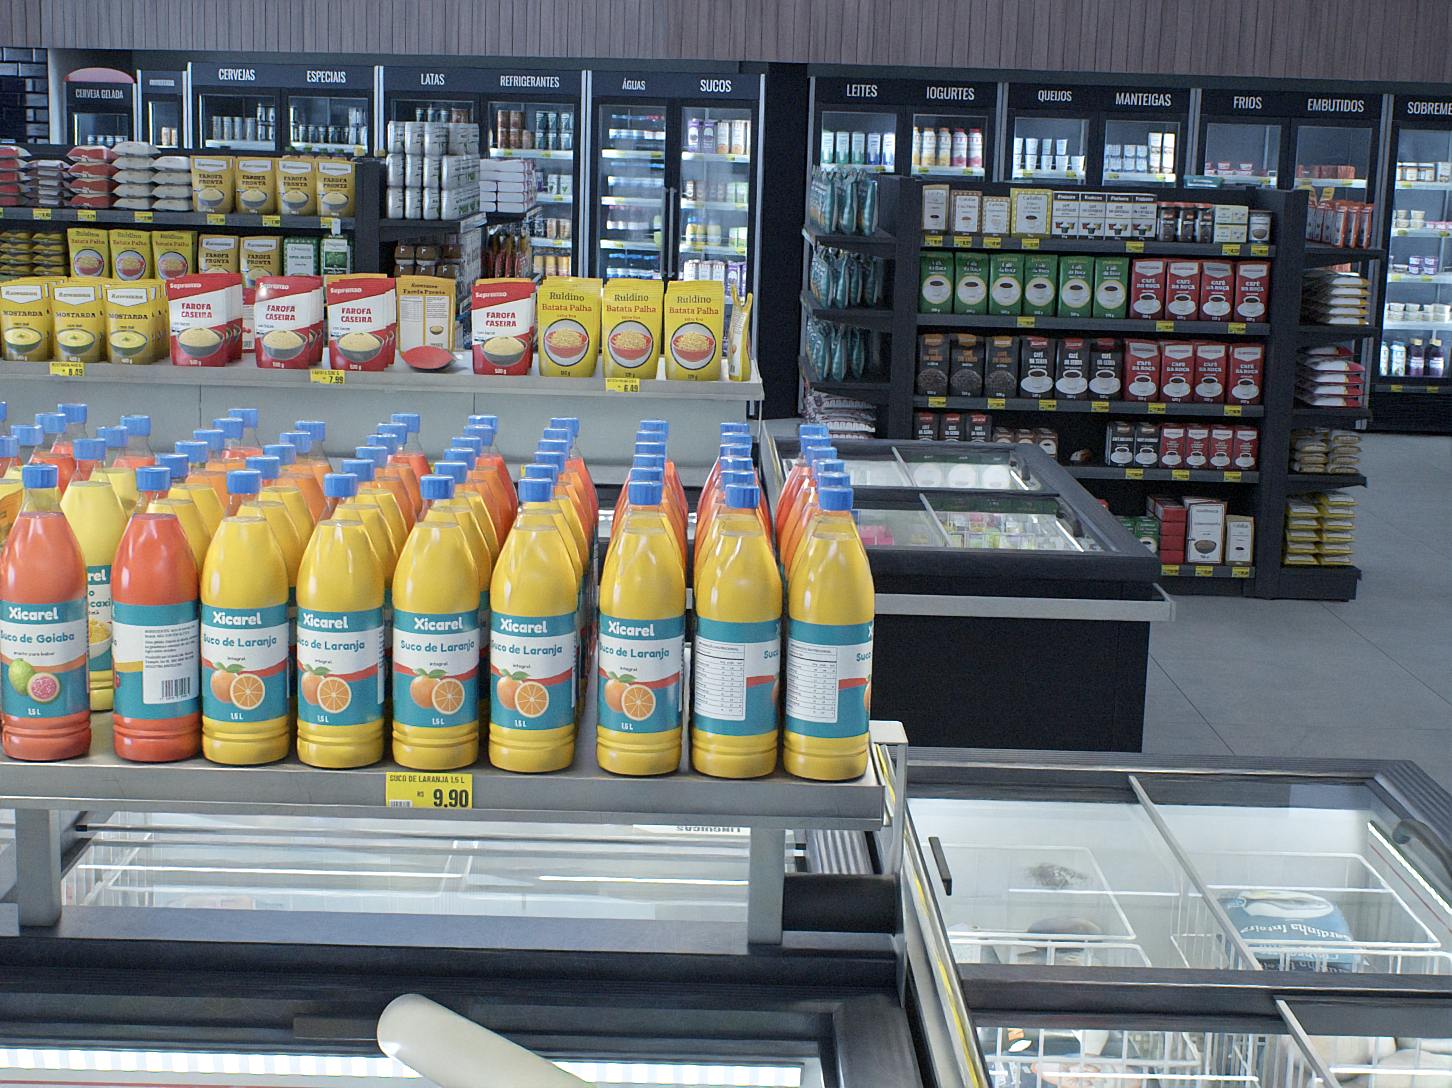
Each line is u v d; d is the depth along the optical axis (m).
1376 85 14.349
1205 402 8.783
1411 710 7.163
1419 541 10.241
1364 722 6.996
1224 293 8.676
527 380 5.714
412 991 2.473
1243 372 8.728
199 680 2.275
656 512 2.361
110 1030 2.452
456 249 8.745
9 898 2.757
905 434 8.680
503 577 2.229
